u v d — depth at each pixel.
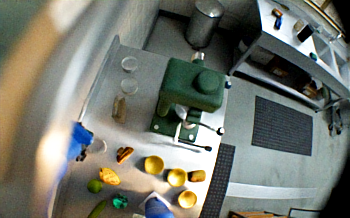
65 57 0.111
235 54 1.924
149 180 0.837
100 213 0.756
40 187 0.088
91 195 0.785
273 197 1.583
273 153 1.770
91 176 0.819
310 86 1.715
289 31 1.276
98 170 0.833
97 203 0.774
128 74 1.014
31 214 0.075
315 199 1.533
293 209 1.449
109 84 0.987
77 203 0.761
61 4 0.093
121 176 0.834
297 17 1.389
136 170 0.849
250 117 1.898
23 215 0.073
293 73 1.938
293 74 1.933
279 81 1.866
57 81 0.105
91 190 0.736
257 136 1.824
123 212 0.770
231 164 1.708
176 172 0.819
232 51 2.179
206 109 0.568
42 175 0.090
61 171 0.325
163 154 0.885
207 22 1.709
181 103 0.581
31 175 0.084
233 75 2.059
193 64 0.568
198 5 1.632
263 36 1.284
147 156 0.877
